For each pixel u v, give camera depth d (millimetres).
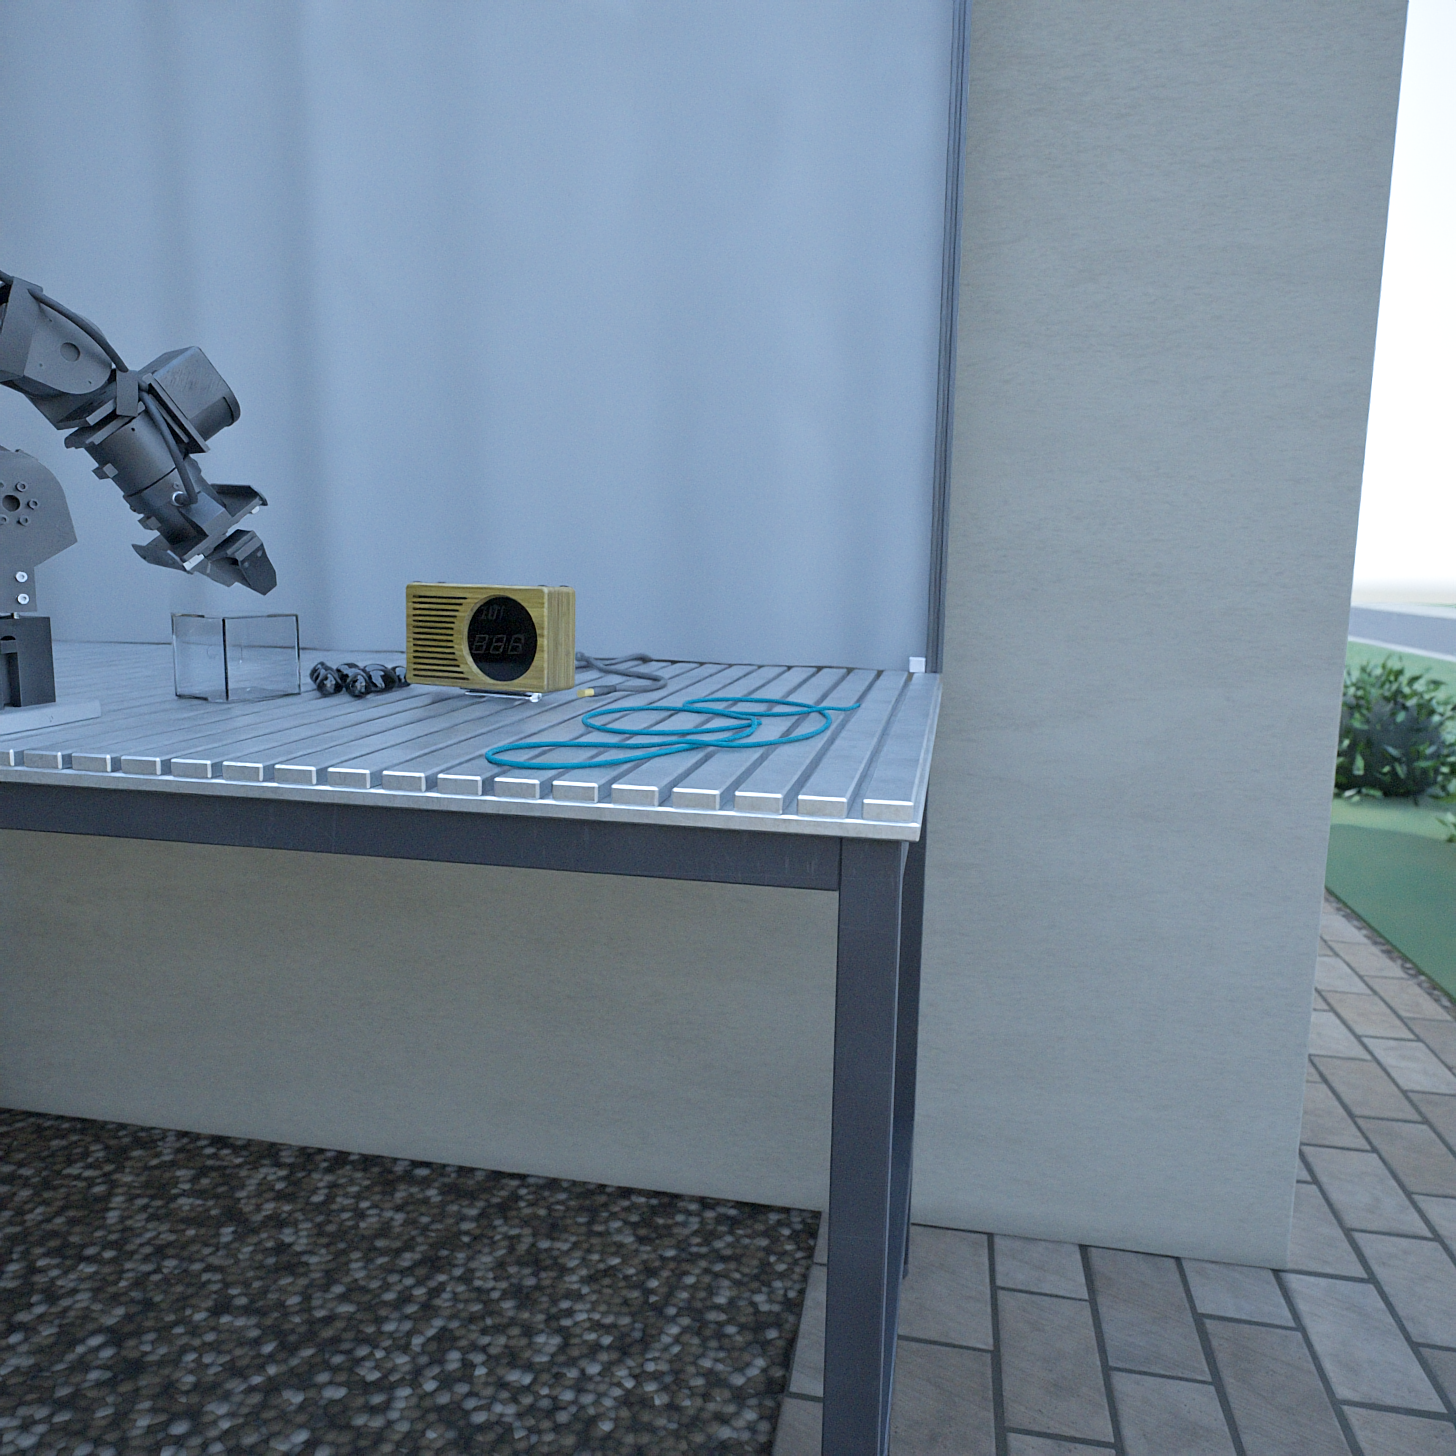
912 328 1314
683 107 1346
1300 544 1333
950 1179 1527
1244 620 1356
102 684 1103
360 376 1470
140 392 876
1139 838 1416
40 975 1772
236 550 905
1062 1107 1483
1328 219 1280
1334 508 1320
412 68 1413
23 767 747
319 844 720
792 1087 1553
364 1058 1679
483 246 1411
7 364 809
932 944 1487
